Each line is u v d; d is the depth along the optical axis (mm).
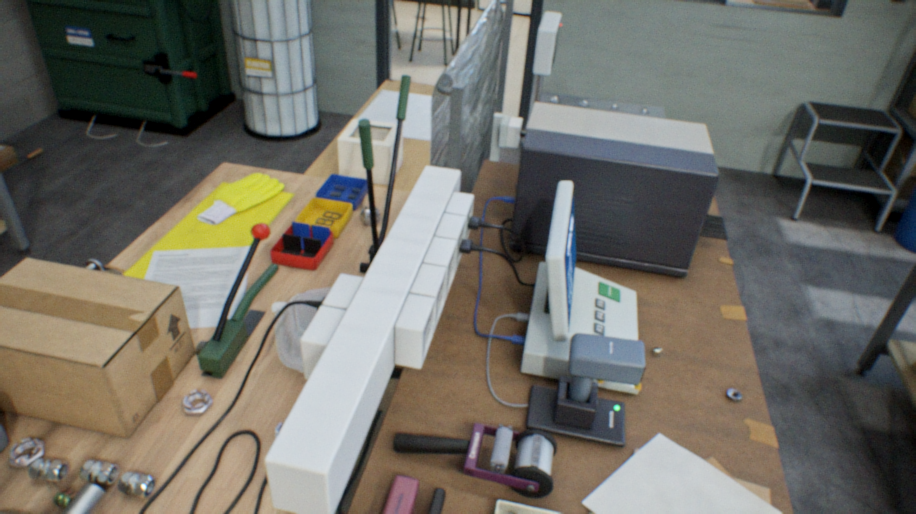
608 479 1040
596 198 1432
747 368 1275
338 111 4403
